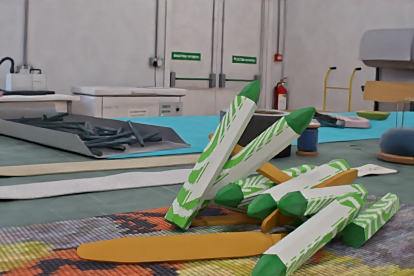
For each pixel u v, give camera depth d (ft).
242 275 0.849
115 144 2.170
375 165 1.952
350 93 16.807
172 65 18.134
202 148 2.348
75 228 1.070
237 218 1.169
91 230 1.063
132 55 16.813
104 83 16.342
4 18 14.205
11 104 2.978
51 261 0.872
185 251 0.906
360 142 2.808
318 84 19.281
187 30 18.331
